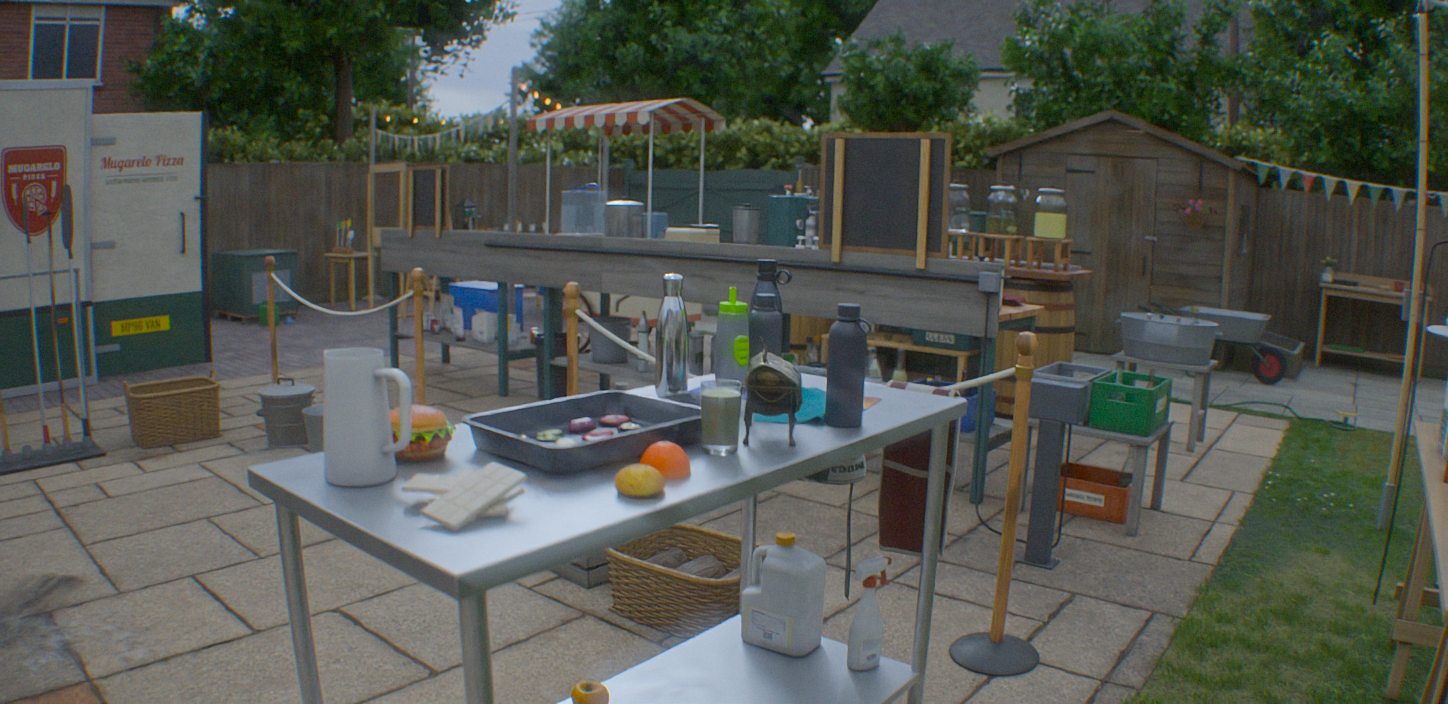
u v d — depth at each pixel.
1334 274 8.391
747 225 5.021
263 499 3.915
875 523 3.958
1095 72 13.314
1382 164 9.932
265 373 6.801
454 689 2.456
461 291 9.176
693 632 2.820
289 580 1.434
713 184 13.903
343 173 11.465
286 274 9.748
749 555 2.469
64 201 4.283
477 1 14.675
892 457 2.267
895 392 2.159
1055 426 3.372
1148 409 3.736
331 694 2.356
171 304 6.692
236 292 9.520
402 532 1.163
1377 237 8.460
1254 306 9.454
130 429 4.694
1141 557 3.550
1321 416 6.243
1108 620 2.980
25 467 3.981
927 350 6.125
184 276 6.748
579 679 2.565
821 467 1.635
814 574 2.249
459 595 1.049
